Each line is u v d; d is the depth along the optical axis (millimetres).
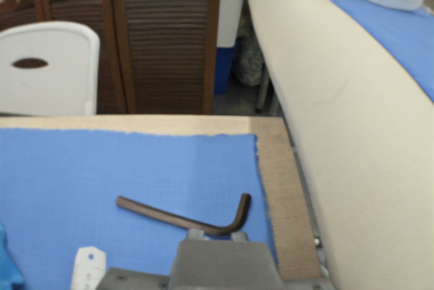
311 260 218
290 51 200
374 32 191
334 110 142
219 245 89
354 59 150
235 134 321
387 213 93
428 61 175
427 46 207
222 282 66
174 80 1168
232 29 1245
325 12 203
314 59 173
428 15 371
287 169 290
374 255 90
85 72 482
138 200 250
